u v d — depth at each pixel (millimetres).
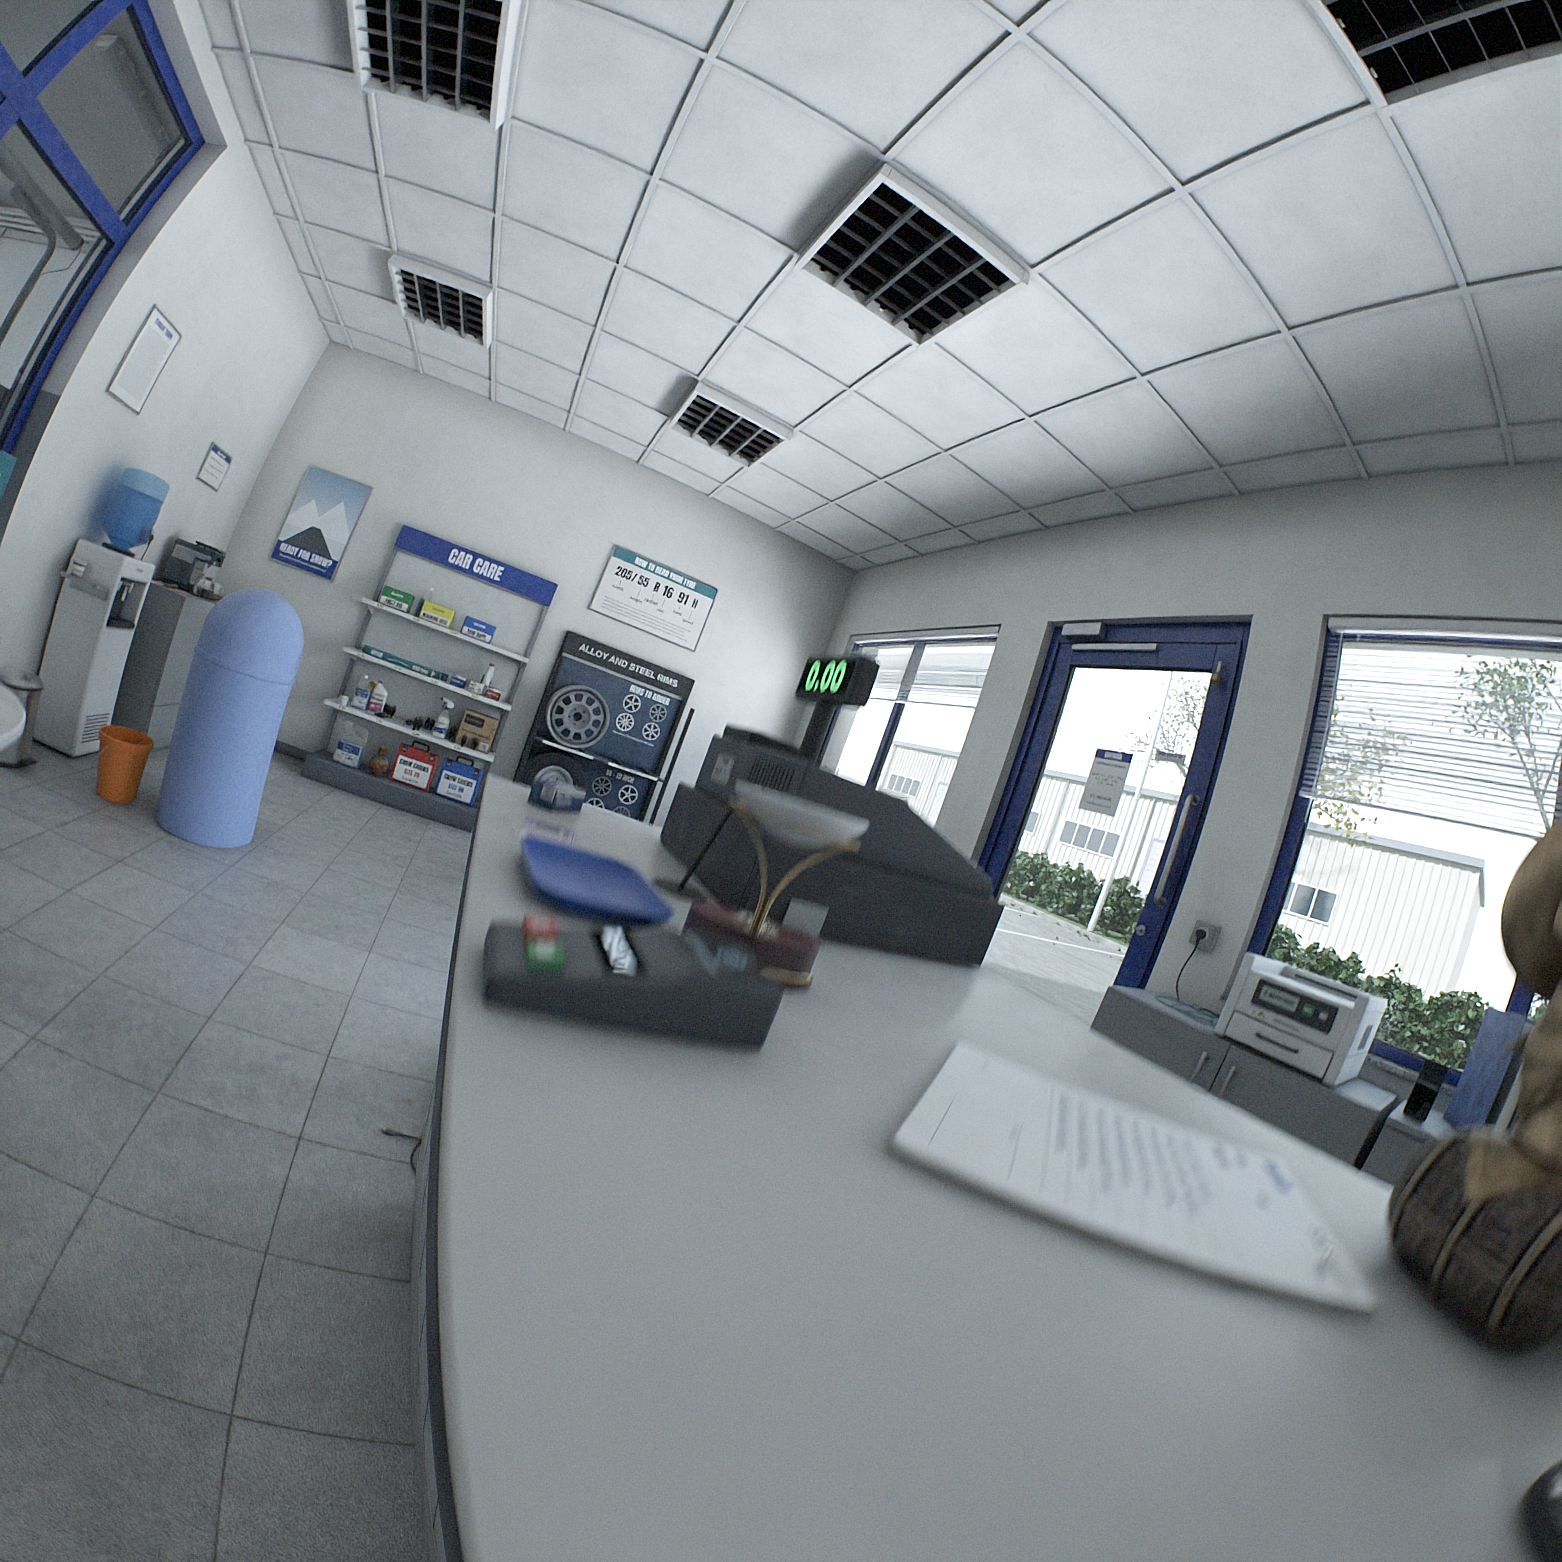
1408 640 1487
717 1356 131
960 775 3303
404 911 2287
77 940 998
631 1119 246
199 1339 417
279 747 3574
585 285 2356
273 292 2304
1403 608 1465
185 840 1830
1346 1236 232
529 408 3867
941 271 1679
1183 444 2072
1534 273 545
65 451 1392
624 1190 197
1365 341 1135
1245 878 1793
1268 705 1889
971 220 1464
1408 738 1409
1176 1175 299
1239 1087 1229
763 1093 311
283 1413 391
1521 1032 695
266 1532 208
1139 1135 355
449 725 4058
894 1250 203
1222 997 1697
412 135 1438
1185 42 633
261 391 2770
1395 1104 1081
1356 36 377
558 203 1818
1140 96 832
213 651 1822
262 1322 514
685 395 3173
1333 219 855
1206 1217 249
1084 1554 65
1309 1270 191
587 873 615
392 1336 624
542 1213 168
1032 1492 89
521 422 3974
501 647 4141
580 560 4305
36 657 1637
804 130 1302
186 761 1813
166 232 1282
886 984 607
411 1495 368
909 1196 246
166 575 2478
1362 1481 59
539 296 2502
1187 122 839
